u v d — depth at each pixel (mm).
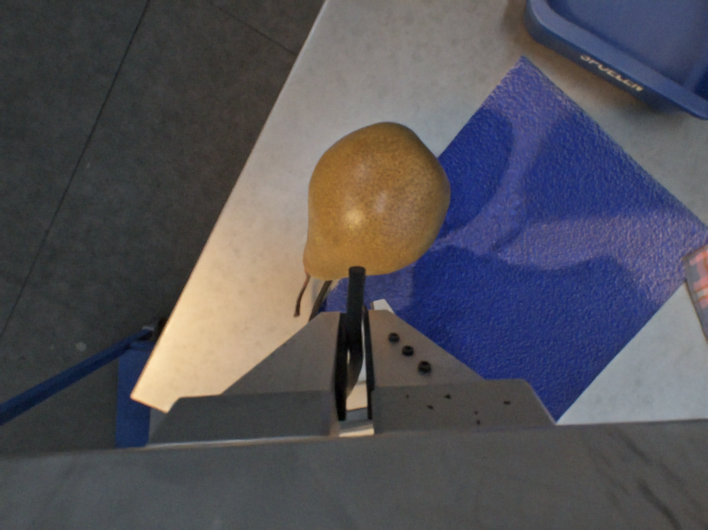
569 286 226
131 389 915
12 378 1108
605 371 239
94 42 981
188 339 217
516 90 206
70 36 975
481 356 229
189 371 220
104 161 1029
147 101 1012
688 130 218
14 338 1089
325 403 52
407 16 197
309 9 1004
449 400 51
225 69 1013
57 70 985
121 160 1032
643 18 203
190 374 220
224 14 991
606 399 243
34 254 1056
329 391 55
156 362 218
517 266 221
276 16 1001
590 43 177
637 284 229
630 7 202
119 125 1017
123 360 902
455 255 217
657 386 244
